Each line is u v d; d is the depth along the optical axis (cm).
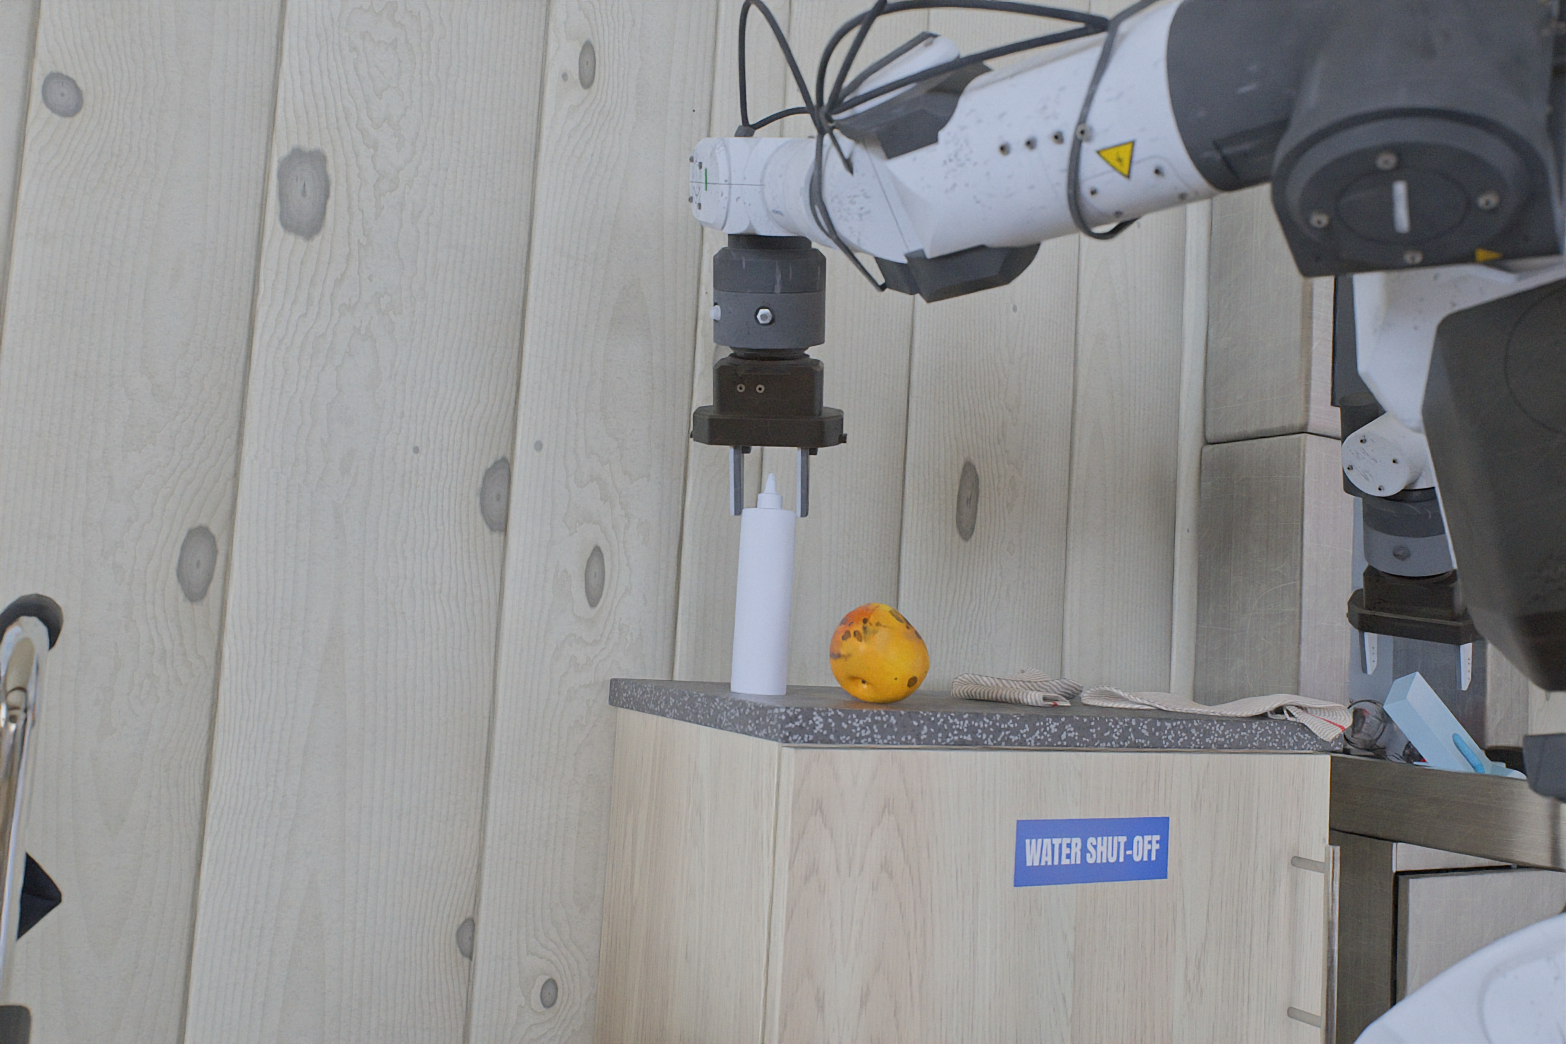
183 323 98.5
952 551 133.5
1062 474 141.3
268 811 99.9
